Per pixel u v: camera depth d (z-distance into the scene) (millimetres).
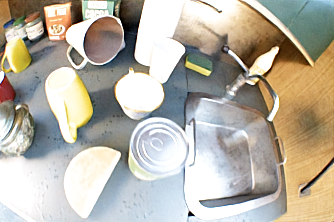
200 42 500
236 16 370
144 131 169
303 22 163
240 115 442
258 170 405
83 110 224
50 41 351
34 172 164
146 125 174
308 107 287
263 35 405
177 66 434
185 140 178
